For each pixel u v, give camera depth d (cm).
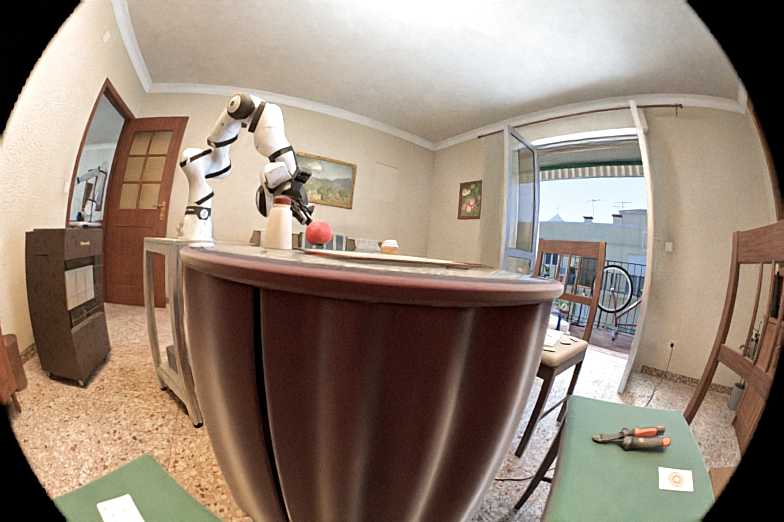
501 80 176.1
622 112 122.3
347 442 23.1
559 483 20.8
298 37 140.4
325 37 144.0
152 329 78.4
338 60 177.8
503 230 201.2
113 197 143.4
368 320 22.6
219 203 227.6
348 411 22.8
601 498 14.1
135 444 42.3
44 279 32.4
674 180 97.4
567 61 116.8
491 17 102.0
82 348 51.3
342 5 107.4
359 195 315.4
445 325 23.4
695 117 54.6
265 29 122.7
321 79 209.2
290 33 133.7
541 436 83.1
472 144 305.1
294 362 25.3
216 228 229.7
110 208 143.2
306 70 191.2
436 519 31.9
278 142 71.9
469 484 30.6
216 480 47.6
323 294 21.6
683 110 64.9
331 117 279.2
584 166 281.9
